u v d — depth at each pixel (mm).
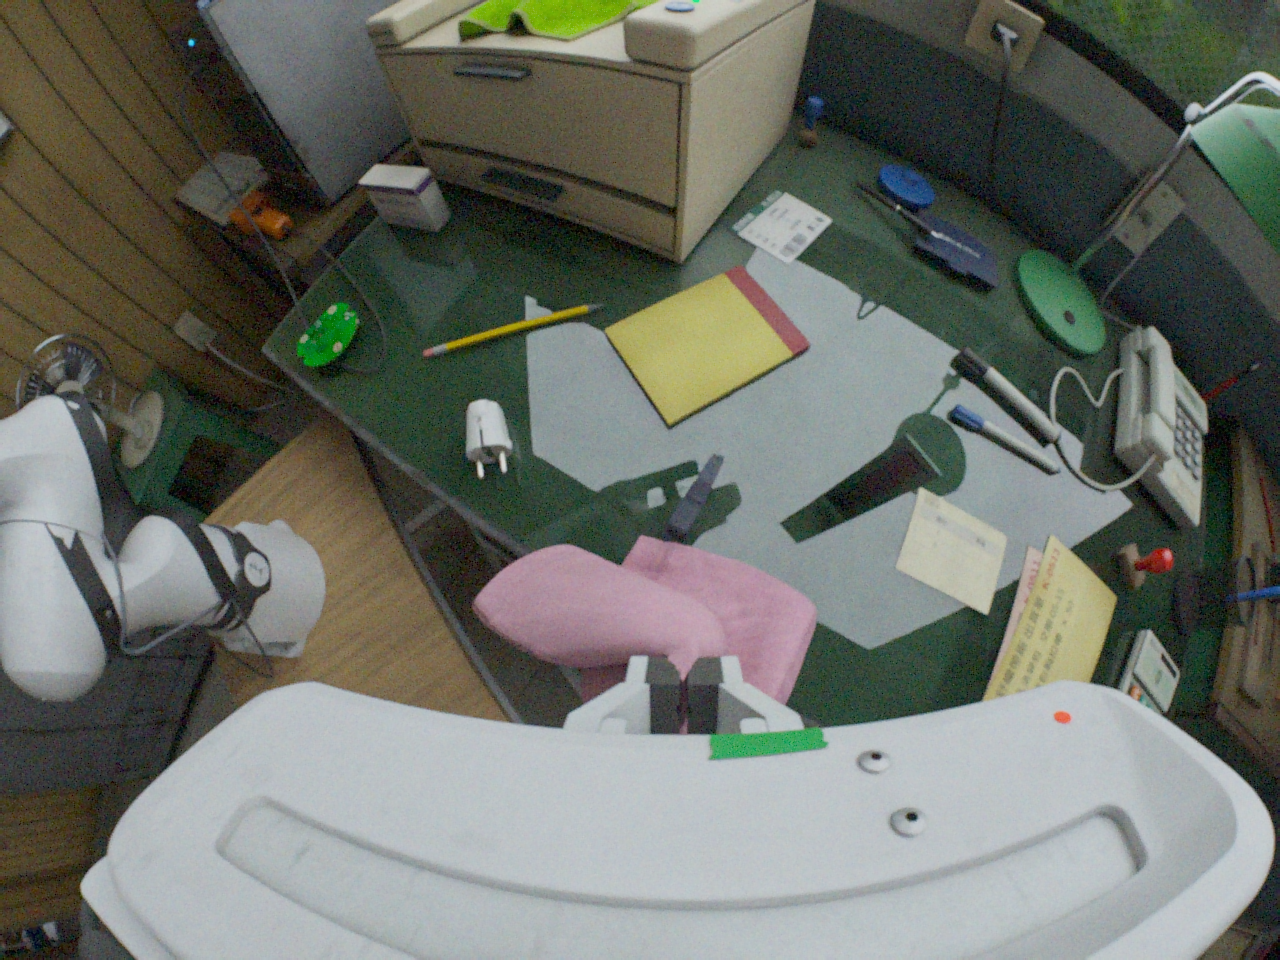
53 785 356
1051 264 389
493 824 54
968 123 380
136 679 687
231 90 295
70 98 266
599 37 257
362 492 523
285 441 1220
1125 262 350
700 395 364
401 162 533
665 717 110
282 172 448
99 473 215
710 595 319
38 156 271
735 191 435
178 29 199
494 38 272
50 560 149
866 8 328
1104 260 376
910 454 220
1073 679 264
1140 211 277
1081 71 216
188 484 1071
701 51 216
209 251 851
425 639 463
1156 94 163
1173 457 286
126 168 507
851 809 52
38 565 138
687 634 136
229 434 917
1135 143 226
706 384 367
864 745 65
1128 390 326
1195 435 284
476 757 69
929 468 212
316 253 502
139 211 601
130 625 219
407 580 485
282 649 454
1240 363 257
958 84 345
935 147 442
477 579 1061
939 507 329
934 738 62
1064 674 267
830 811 52
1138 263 333
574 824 55
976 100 346
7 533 122
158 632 752
